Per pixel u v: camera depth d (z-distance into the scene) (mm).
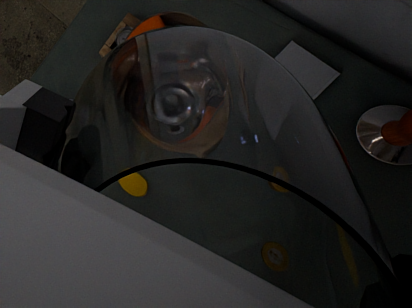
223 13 563
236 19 556
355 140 495
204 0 574
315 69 512
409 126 415
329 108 508
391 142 470
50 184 50
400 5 428
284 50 525
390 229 474
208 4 571
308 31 530
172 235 51
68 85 609
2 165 50
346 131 499
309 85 510
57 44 628
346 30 516
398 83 496
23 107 88
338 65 514
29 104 91
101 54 574
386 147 475
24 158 55
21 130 91
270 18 545
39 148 91
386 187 481
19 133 91
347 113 502
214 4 569
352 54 513
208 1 572
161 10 589
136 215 52
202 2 574
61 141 104
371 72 504
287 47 525
